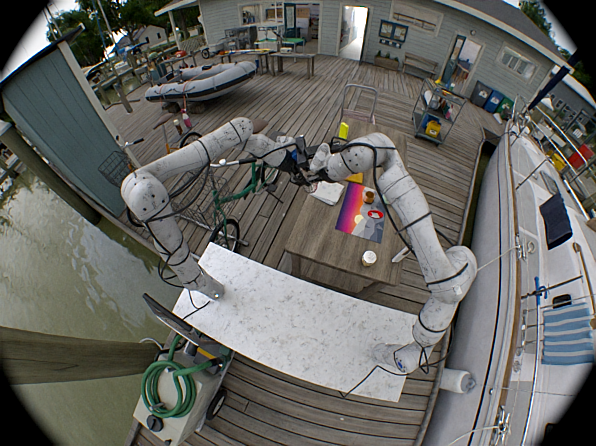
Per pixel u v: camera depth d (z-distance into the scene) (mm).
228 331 819
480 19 2618
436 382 1138
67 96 937
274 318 859
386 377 687
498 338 979
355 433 1007
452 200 2238
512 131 2211
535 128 2680
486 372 897
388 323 827
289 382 1299
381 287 1035
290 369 733
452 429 823
